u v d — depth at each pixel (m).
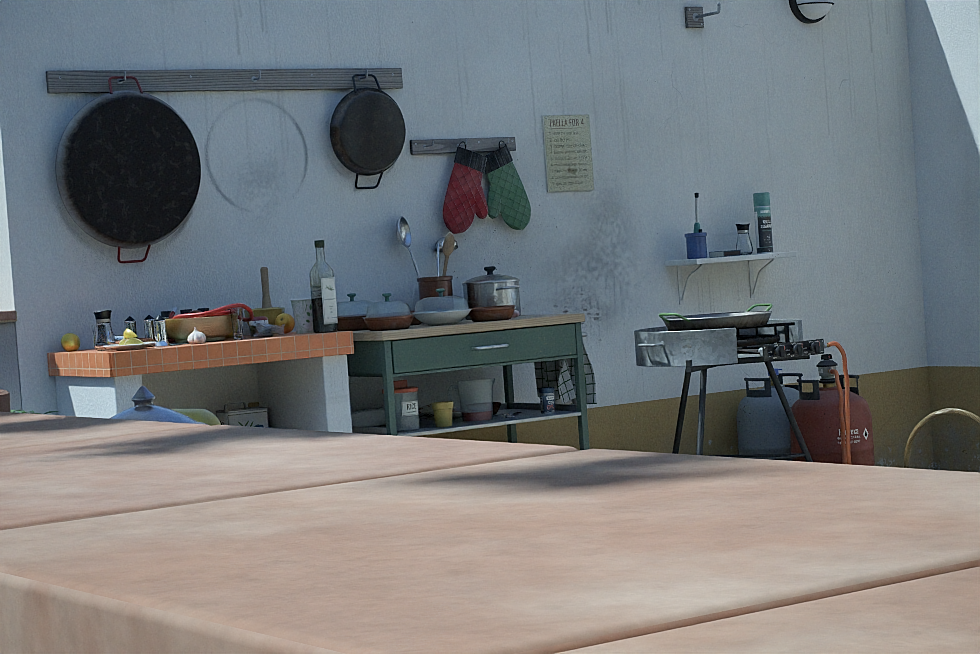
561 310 7.582
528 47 7.510
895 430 8.536
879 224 8.496
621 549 0.457
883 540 0.443
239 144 6.847
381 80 7.137
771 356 6.774
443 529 0.511
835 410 7.495
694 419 7.932
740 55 8.081
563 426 7.582
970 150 8.361
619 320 7.733
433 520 0.530
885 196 8.517
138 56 6.646
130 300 6.622
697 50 7.959
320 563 0.467
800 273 8.248
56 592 0.468
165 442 0.839
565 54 7.604
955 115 8.413
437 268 7.189
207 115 6.782
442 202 7.295
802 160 8.260
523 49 7.498
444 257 7.297
